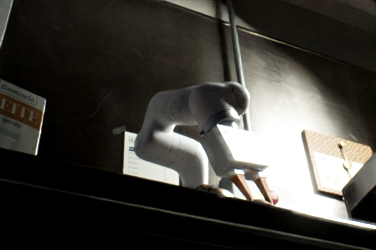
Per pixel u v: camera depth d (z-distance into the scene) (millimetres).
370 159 1731
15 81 1634
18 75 1654
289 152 1974
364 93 2452
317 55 2481
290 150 1984
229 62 2157
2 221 729
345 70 2505
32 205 762
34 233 738
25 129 892
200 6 2320
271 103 2109
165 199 836
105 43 1914
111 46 1918
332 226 957
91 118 1672
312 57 2451
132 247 788
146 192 829
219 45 2200
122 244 784
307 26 2611
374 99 2457
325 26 2689
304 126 2110
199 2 2336
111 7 2053
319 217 957
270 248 899
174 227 842
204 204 863
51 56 1761
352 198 1749
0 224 725
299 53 2425
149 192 831
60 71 1738
